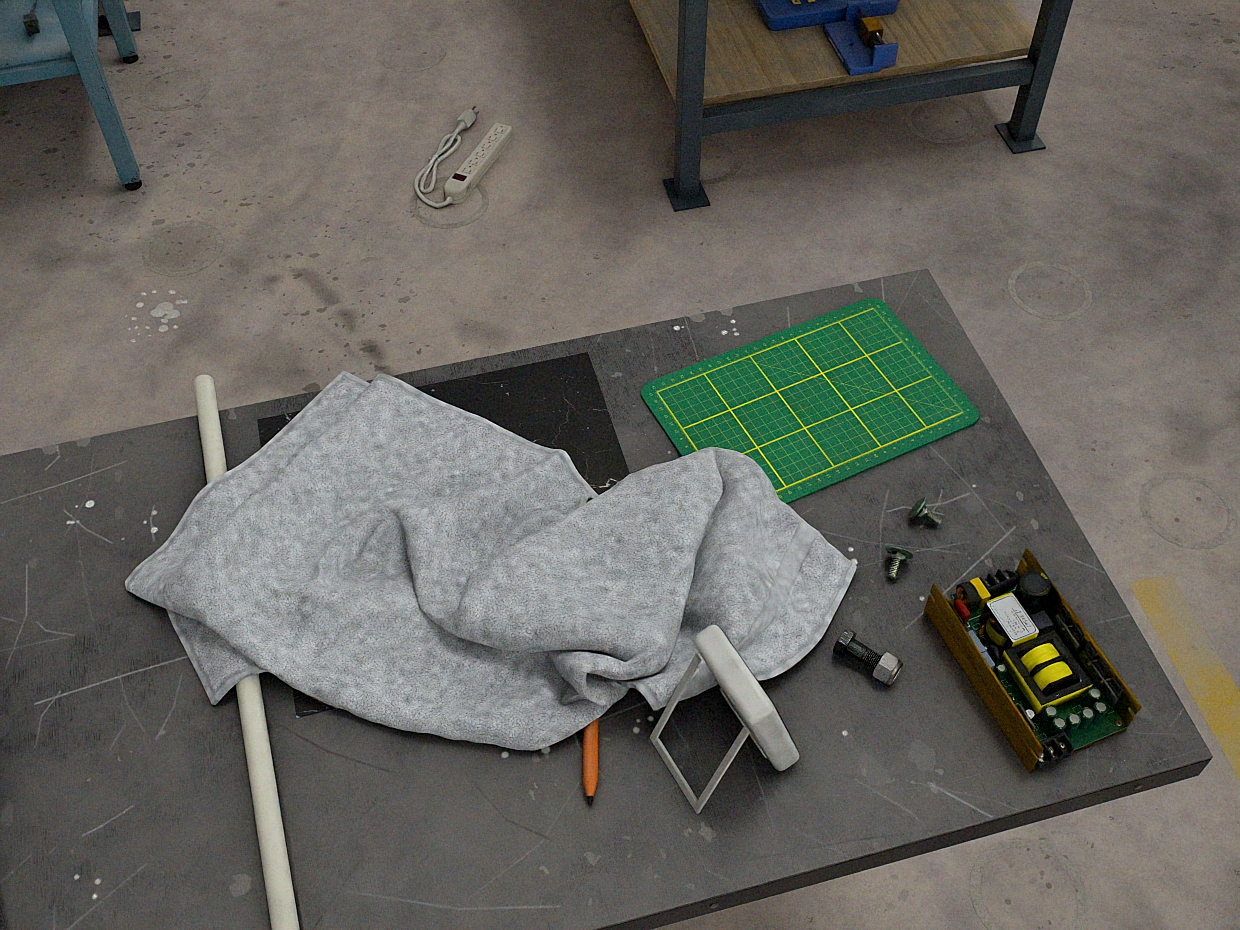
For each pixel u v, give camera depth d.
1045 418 2.165
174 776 1.003
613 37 2.824
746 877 0.953
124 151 2.457
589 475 1.177
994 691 1.013
